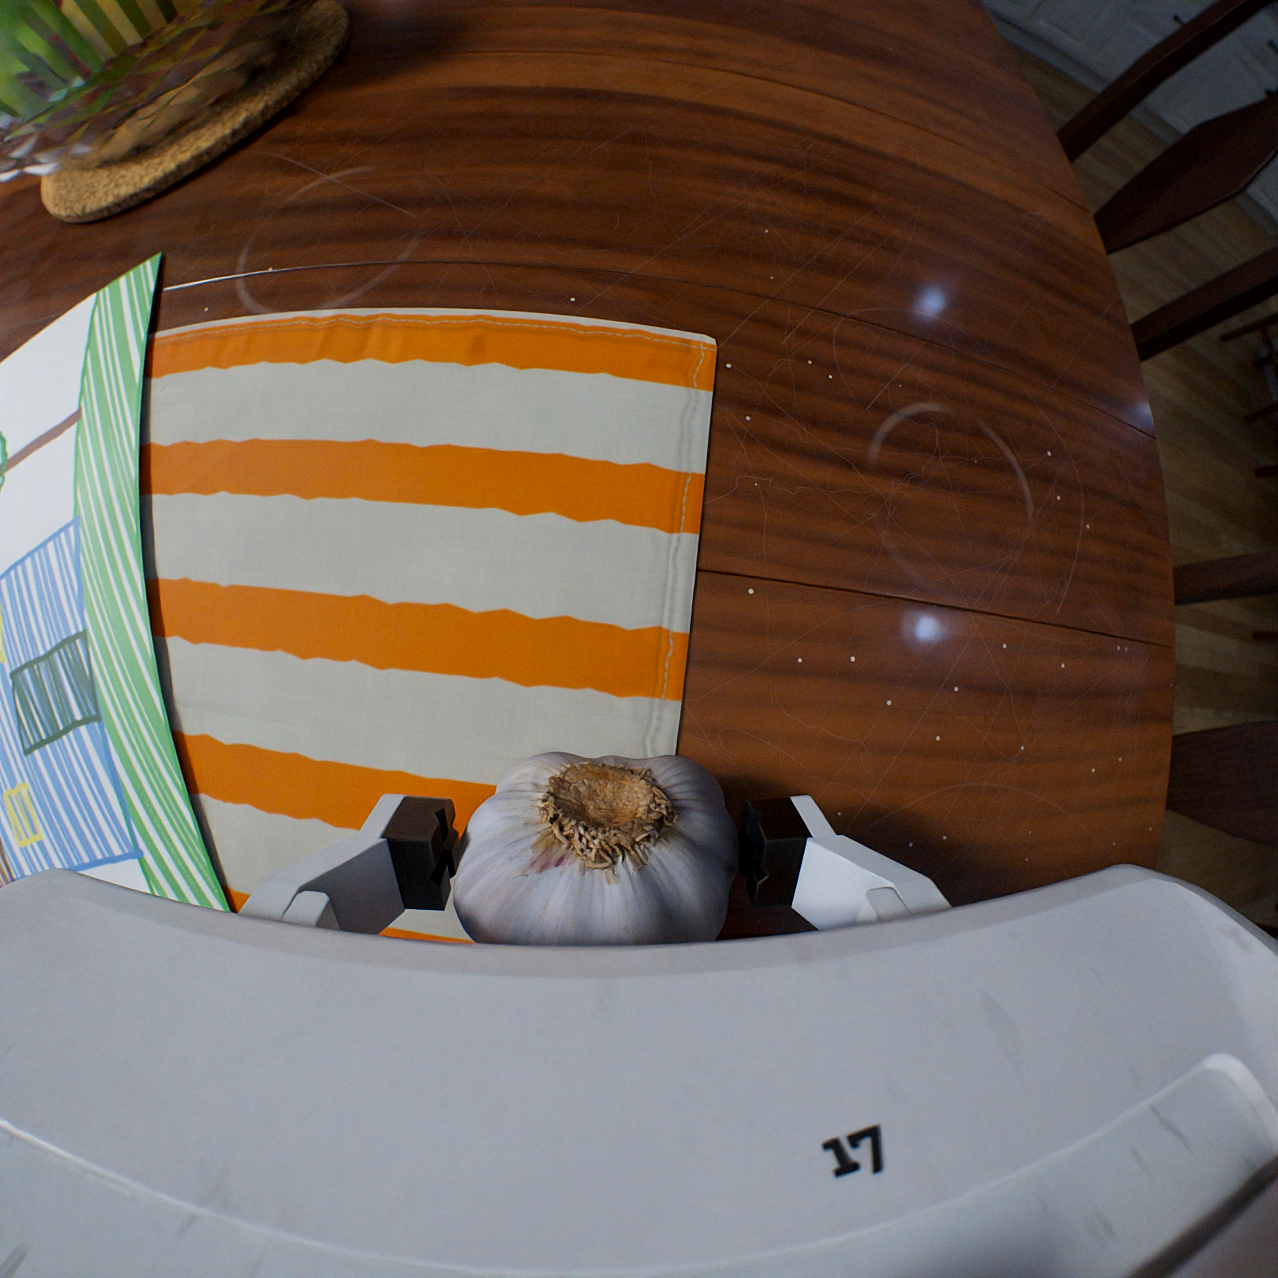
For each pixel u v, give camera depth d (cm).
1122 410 17.3
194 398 12.5
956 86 18.4
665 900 8.8
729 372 14.8
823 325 15.4
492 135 14.5
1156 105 128.1
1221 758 33.5
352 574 13.0
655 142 15.3
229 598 12.4
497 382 13.8
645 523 14.1
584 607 13.8
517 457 13.8
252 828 12.1
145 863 11.1
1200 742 35.9
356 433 13.2
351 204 13.6
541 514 13.8
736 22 16.7
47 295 11.4
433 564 13.3
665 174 15.2
